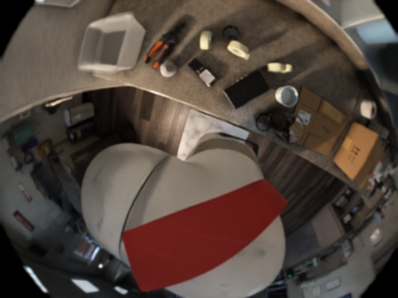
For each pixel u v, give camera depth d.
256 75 0.287
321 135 0.337
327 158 0.370
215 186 0.052
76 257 1.234
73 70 0.282
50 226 0.720
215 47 0.306
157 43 0.300
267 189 0.059
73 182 0.595
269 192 0.057
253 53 0.293
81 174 0.700
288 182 1.488
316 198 1.534
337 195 1.392
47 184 0.879
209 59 0.325
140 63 0.355
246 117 0.379
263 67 0.305
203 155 0.085
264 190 0.057
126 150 0.053
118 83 0.625
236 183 0.058
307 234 1.557
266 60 0.294
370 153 0.171
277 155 1.359
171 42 0.299
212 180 0.056
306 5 0.127
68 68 0.250
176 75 0.360
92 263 1.859
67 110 1.037
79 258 1.348
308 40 0.224
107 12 0.244
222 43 0.297
